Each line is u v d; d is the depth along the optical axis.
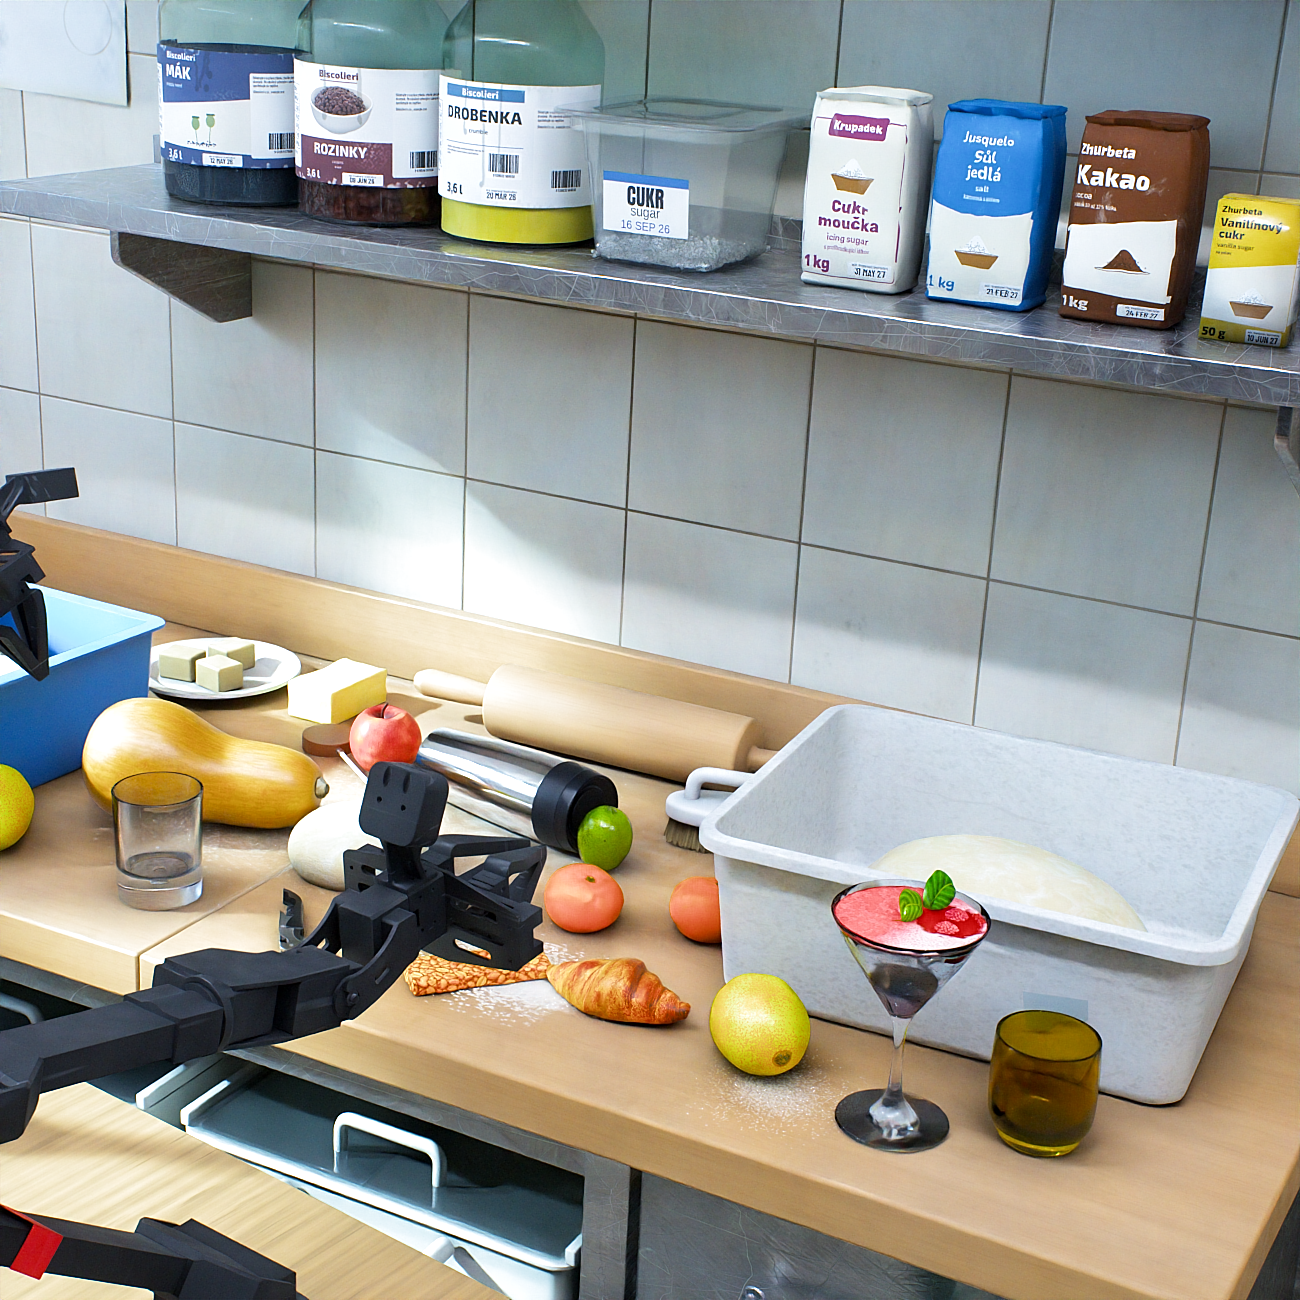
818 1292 1.652
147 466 2.647
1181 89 1.959
